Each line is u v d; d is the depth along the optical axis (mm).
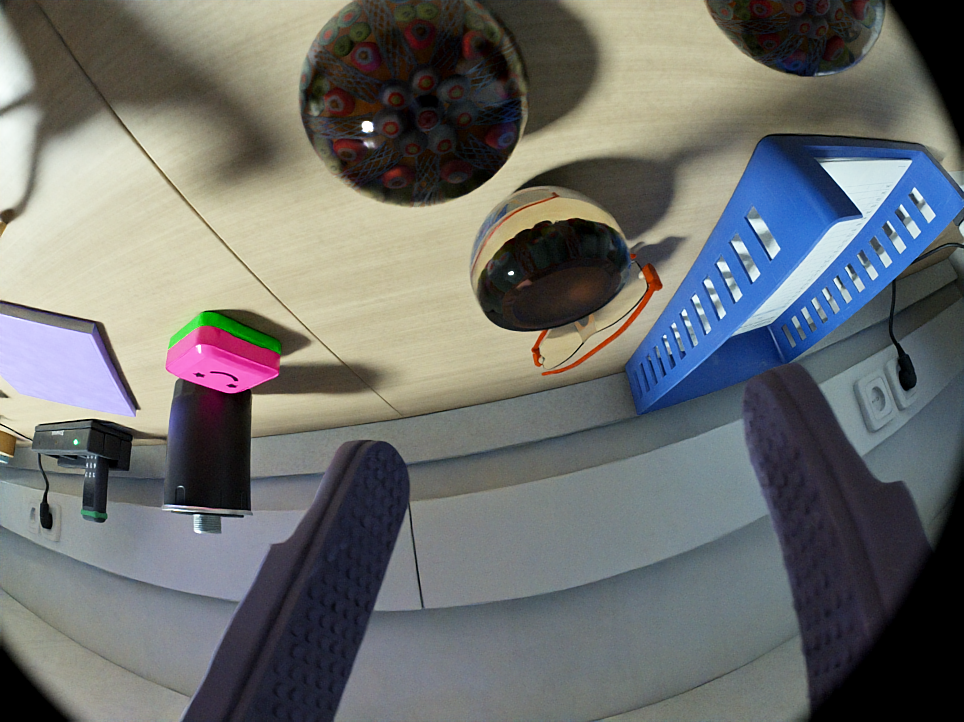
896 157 131
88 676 245
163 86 93
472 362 342
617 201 180
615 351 378
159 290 187
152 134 107
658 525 331
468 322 273
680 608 308
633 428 433
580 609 339
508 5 93
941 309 338
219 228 158
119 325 208
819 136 132
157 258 164
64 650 285
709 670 252
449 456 443
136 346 236
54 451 366
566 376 424
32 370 223
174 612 388
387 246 190
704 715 184
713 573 318
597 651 307
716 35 96
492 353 330
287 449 480
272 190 146
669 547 316
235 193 143
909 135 114
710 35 96
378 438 468
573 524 354
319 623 55
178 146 116
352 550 70
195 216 148
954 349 264
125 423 404
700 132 140
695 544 309
